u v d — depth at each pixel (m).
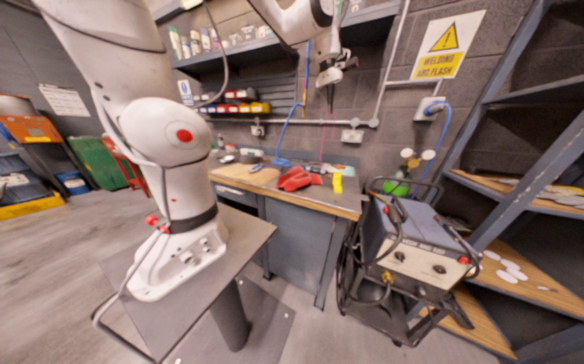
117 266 0.317
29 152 1.663
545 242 0.678
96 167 1.969
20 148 1.628
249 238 0.414
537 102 0.583
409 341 0.645
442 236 0.484
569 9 0.513
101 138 1.852
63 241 1.268
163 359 0.198
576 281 0.573
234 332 0.588
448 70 0.689
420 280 0.520
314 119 1.066
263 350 0.692
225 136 1.561
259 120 1.245
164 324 0.229
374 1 0.709
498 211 0.478
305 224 0.637
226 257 0.351
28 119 1.618
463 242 0.461
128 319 0.787
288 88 1.049
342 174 0.858
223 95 1.325
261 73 1.105
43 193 1.739
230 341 0.611
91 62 0.177
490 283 0.564
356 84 0.871
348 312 0.741
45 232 1.358
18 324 0.750
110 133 0.219
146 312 0.243
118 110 0.217
